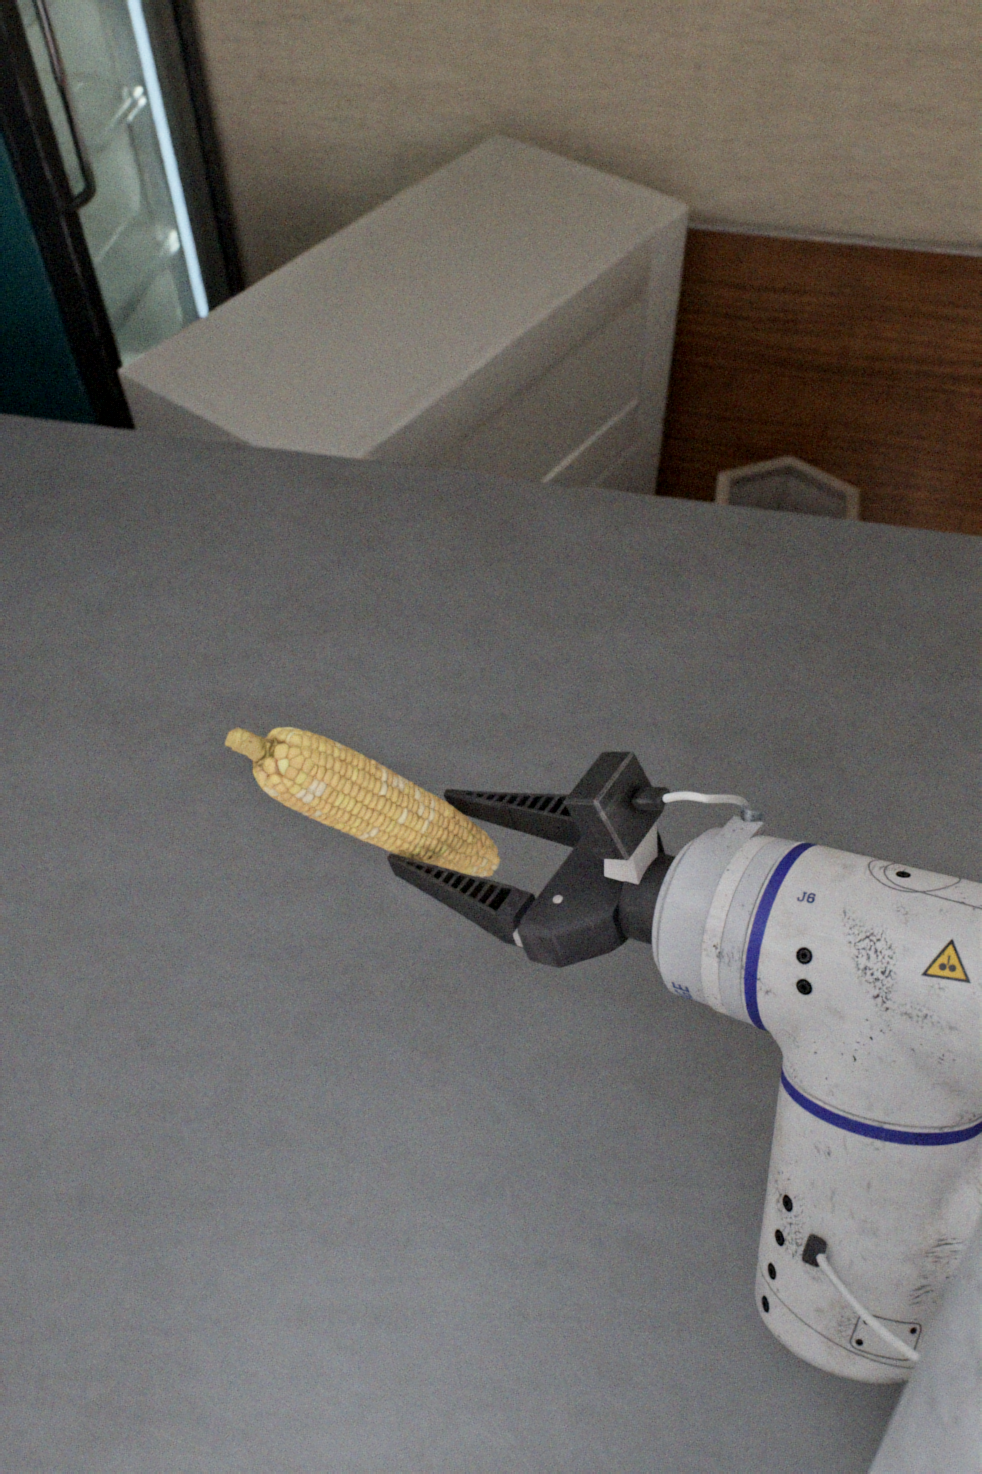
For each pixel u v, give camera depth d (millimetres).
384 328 1578
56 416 1927
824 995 579
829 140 1941
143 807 1054
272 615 1191
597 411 1861
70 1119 887
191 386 1507
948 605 1192
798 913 591
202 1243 833
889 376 2141
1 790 1066
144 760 1085
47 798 1061
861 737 1094
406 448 1491
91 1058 915
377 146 2098
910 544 1245
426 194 1781
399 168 2121
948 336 2076
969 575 1217
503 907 694
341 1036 924
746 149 1978
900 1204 577
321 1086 900
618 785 636
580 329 1684
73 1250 831
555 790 1061
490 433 1643
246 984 951
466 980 952
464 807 792
